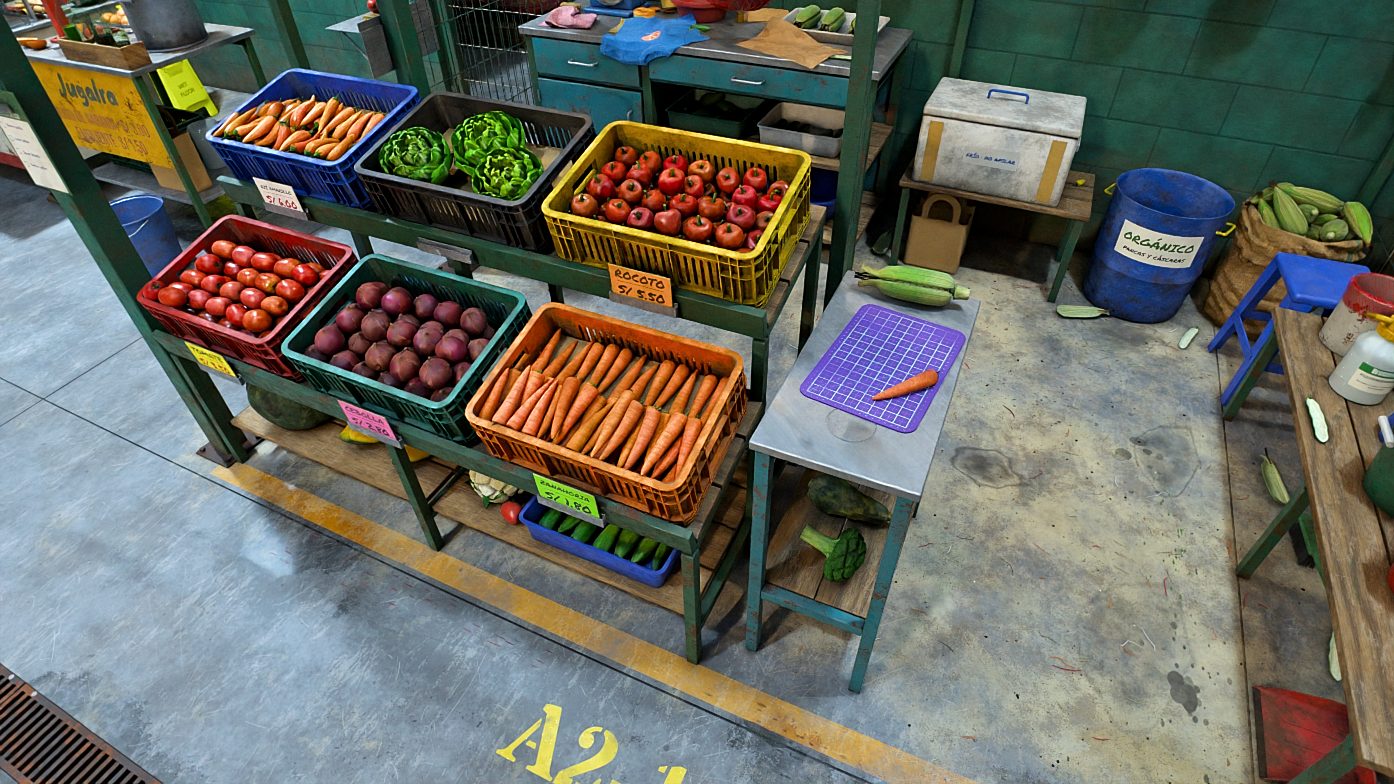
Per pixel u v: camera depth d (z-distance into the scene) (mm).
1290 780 1556
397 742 1695
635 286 1597
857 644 1865
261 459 2387
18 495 2281
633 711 1745
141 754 1673
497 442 1574
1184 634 1861
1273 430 2404
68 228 3618
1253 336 2742
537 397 1569
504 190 1668
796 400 1437
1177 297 2771
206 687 1798
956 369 1499
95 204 1832
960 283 3086
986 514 2168
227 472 2345
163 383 2687
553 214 1591
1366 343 1828
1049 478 2268
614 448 1465
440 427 1661
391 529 2165
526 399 1577
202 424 2325
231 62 4908
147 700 1772
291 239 2025
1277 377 2604
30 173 1770
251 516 2208
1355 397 1880
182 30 2970
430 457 2152
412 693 1784
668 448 1484
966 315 1638
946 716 1720
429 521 2024
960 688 1771
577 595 1988
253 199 2059
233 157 1990
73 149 1753
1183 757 1632
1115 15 2667
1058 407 2507
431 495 2053
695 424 1456
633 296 1622
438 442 1675
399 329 1721
